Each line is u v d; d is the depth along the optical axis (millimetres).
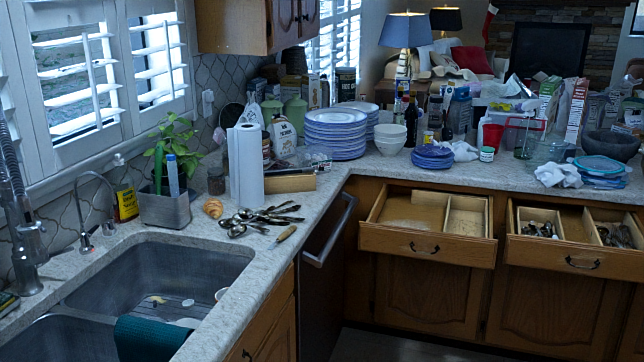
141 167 1852
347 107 2529
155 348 1237
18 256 1280
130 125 1715
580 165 2030
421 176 2123
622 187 1956
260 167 1765
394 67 5493
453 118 2593
